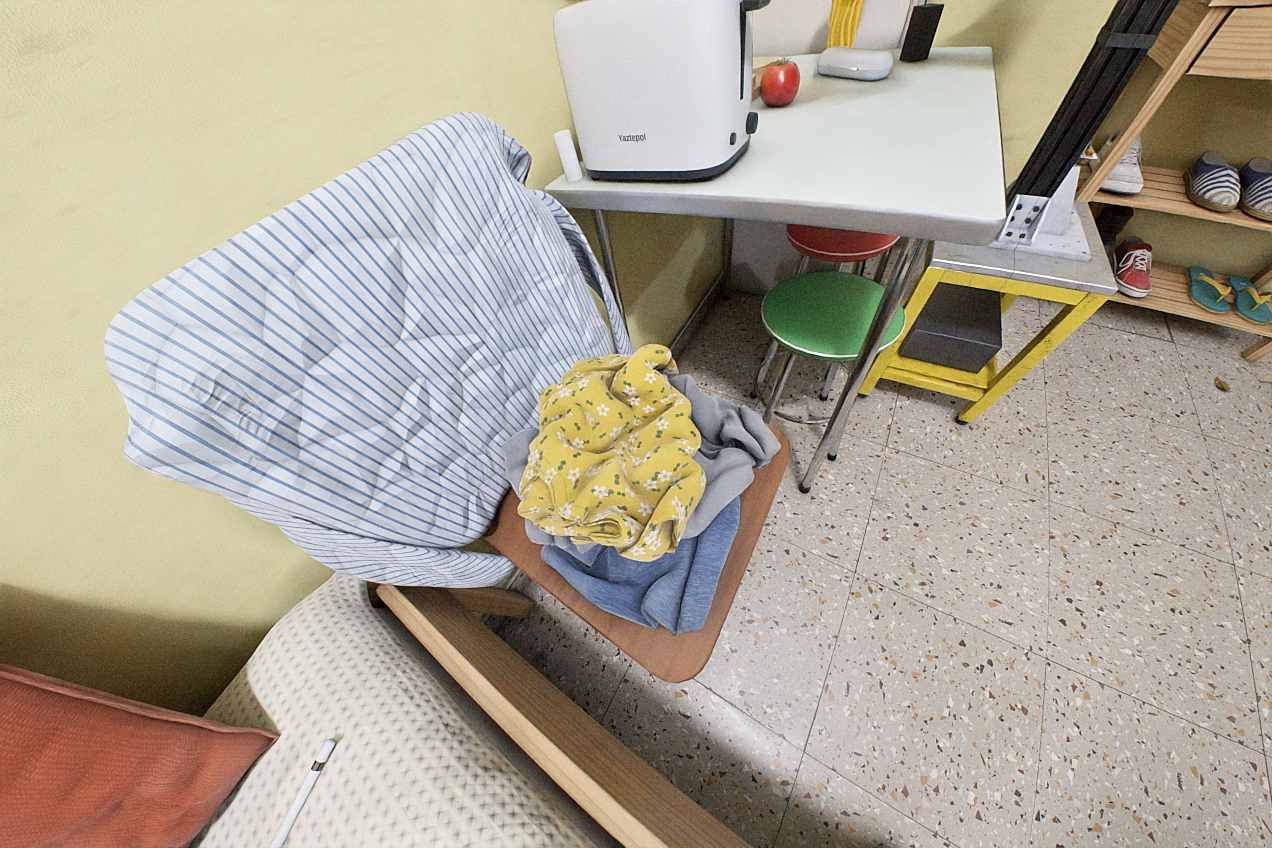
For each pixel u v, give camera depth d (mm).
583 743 367
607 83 372
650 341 1063
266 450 252
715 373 1202
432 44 346
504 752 330
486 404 451
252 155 268
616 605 390
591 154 455
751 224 1179
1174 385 859
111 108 196
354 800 246
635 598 404
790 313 667
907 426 956
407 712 306
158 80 209
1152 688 556
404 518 370
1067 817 497
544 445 342
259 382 249
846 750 614
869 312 630
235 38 232
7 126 163
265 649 329
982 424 915
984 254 633
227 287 223
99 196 206
